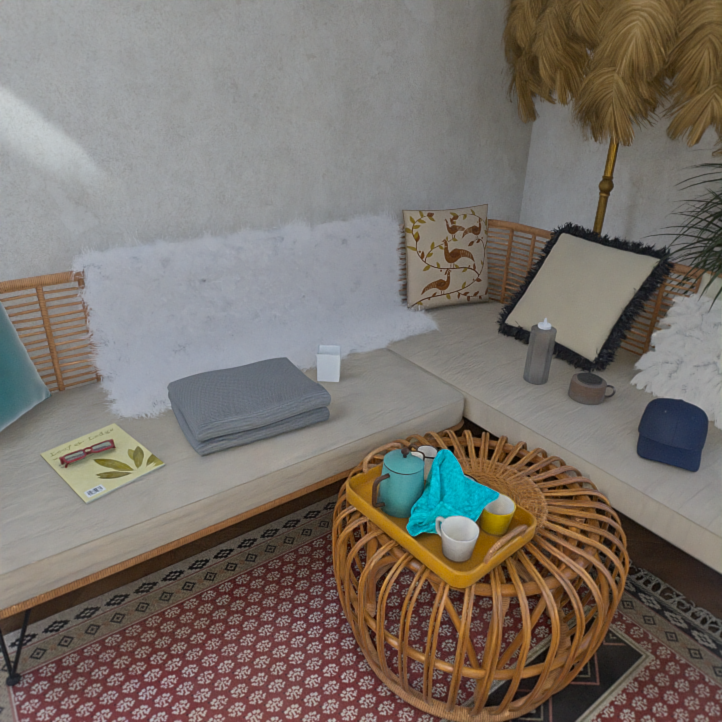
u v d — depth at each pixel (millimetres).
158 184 1809
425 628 1534
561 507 1373
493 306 2577
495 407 1767
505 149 2683
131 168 1742
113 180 1724
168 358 1890
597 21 1473
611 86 1547
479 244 2483
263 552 1773
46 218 1653
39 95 1527
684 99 1451
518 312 2208
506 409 1751
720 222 2153
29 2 1434
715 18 1328
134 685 1356
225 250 1920
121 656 1426
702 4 1319
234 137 1898
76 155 1638
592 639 1161
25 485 1341
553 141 2663
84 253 1731
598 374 1964
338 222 2276
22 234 1630
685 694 1364
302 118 2017
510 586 1123
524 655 1089
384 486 1264
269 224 2098
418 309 2449
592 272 2031
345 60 2030
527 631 1073
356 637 1363
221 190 1940
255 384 1637
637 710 1327
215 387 1607
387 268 2377
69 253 1727
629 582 1694
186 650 1450
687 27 1335
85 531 1221
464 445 1609
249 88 1865
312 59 1955
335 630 1521
